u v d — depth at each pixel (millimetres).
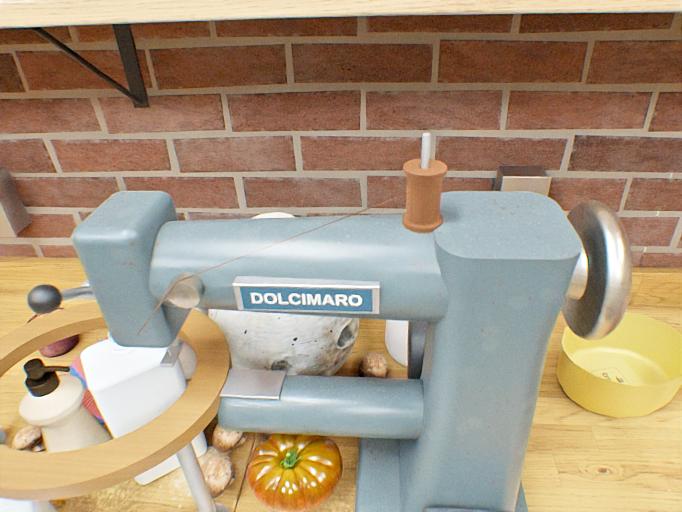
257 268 367
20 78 707
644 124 683
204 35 656
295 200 788
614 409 626
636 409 625
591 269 358
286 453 548
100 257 365
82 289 388
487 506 472
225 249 372
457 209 387
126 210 381
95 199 812
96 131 747
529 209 384
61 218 841
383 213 793
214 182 781
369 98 689
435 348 401
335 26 638
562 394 678
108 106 720
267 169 760
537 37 631
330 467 530
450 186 754
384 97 687
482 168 735
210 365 508
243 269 369
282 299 366
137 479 569
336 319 599
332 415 472
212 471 555
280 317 570
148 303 389
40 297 340
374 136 722
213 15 422
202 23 647
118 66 687
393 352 724
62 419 530
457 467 450
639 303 833
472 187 753
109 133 745
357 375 720
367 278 359
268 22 640
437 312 367
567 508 541
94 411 668
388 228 370
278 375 498
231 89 697
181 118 723
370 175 757
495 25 625
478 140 712
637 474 572
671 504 540
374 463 565
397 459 568
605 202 751
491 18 621
